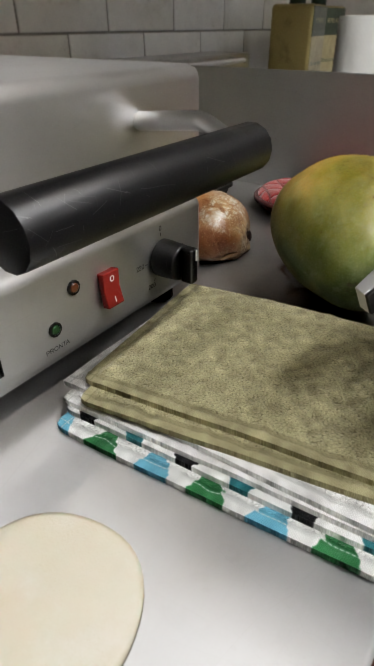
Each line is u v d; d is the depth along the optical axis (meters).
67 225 0.164
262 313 0.373
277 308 0.381
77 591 0.206
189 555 0.230
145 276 0.379
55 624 0.195
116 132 0.307
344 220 0.363
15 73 0.283
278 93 0.685
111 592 0.207
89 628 0.194
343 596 0.214
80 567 0.215
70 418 0.304
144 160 0.198
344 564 0.223
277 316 0.370
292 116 0.688
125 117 0.309
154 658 0.193
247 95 0.712
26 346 0.298
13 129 0.247
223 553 0.231
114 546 0.225
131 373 0.311
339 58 1.040
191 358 0.324
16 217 0.150
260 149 0.261
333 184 0.382
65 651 0.187
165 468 0.270
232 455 0.261
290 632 0.201
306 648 0.196
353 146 0.660
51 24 0.781
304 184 0.403
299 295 0.451
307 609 0.209
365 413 0.278
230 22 1.172
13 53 0.743
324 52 1.204
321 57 1.201
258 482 0.252
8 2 0.713
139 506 0.254
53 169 0.275
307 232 0.384
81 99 0.276
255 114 0.718
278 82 0.679
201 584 0.218
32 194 0.158
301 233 0.389
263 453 0.258
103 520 0.247
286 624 0.204
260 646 0.197
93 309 0.340
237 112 0.732
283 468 0.249
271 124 0.711
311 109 0.670
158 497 0.259
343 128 0.657
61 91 0.265
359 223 0.358
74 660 0.184
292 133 0.699
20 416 0.312
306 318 0.369
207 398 0.289
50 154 0.270
